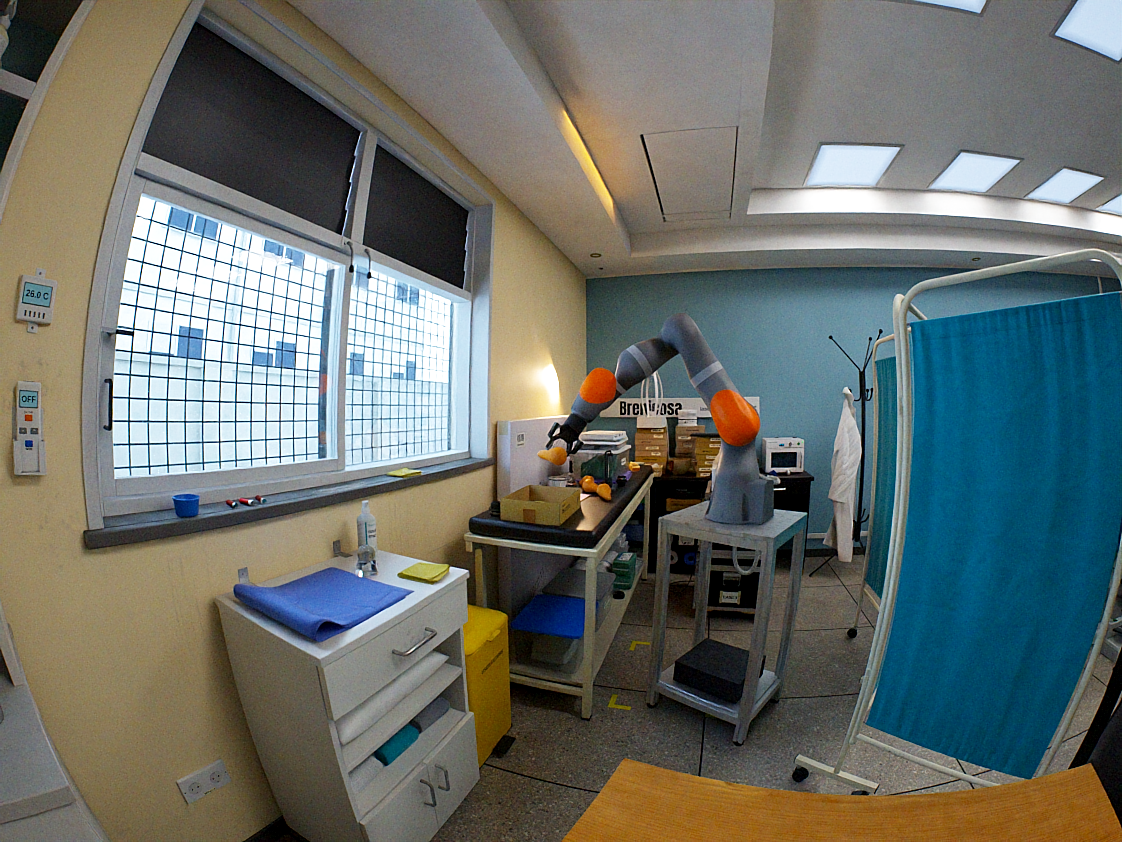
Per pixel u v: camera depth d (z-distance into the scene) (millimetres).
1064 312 518
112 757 360
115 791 317
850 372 3137
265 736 683
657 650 1535
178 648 627
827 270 3253
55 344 467
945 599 720
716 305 3567
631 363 1635
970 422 740
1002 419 660
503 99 1507
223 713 676
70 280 491
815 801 329
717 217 3014
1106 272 1984
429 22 1077
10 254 359
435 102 1500
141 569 595
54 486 444
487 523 1626
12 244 360
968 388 750
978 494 700
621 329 3831
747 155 2135
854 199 2627
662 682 1515
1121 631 570
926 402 852
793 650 1806
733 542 1360
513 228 2465
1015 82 1098
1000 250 2333
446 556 1725
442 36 1146
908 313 2975
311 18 967
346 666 667
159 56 574
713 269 3589
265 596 721
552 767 1175
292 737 646
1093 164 1268
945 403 806
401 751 838
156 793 408
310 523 1080
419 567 1089
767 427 3349
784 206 2812
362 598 876
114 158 542
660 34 1333
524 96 1491
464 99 1495
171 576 661
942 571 747
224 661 730
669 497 3224
